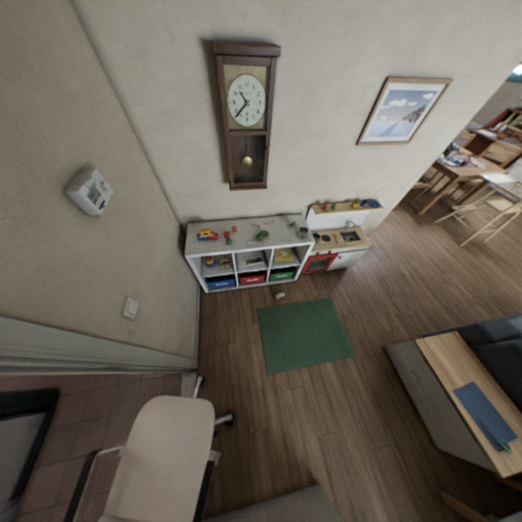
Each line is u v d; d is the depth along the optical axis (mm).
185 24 691
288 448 1269
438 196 2640
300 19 729
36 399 1231
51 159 475
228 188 1327
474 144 3675
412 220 2876
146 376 1481
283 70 846
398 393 1492
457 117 1179
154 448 929
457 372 1228
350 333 1766
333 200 1618
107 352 573
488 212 3106
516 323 1296
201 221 1554
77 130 571
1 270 349
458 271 2296
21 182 400
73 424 1291
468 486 1201
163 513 804
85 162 589
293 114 1003
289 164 1251
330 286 2075
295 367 1564
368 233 2191
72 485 1126
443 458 1275
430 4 755
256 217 1629
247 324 1772
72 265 500
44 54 490
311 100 963
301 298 1967
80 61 619
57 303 447
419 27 806
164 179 1186
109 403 1369
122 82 789
